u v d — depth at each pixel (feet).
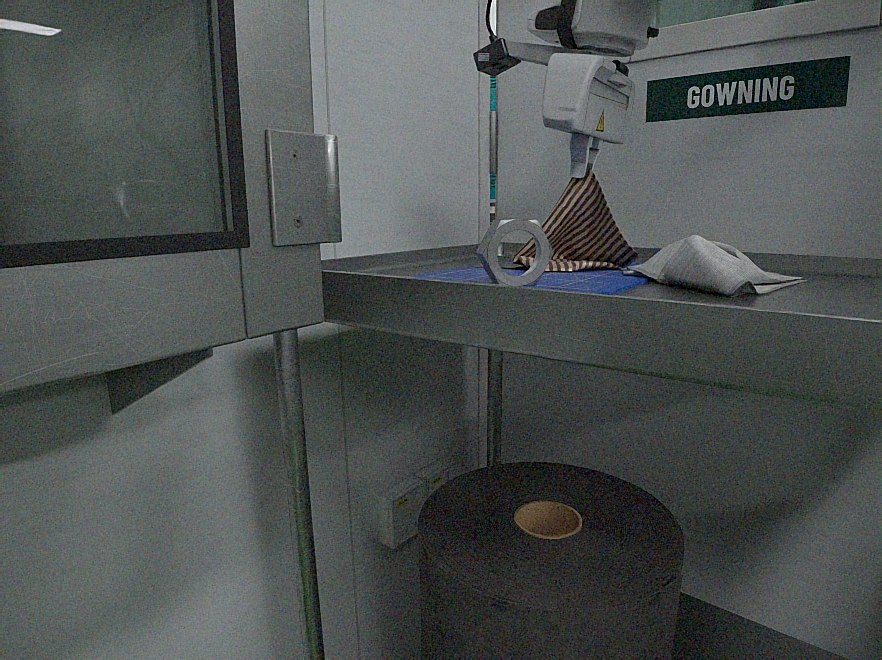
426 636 2.095
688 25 2.439
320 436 2.467
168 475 1.898
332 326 2.444
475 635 1.810
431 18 2.707
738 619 2.773
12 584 1.527
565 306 1.188
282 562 2.372
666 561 1.888
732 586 2.772
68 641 1.671
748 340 0.982
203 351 1.276
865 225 2.148
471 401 3.469
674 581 1.791
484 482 2.475
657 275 1.786
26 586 1.558
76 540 1.666
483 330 1.328
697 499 2.825
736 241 2.490
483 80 3.114
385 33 2.468
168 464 1.894
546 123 1.787
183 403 1.914
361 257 2.112
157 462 1.860
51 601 1.620
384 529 2.842
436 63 2.783
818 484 2.427
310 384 2.382
